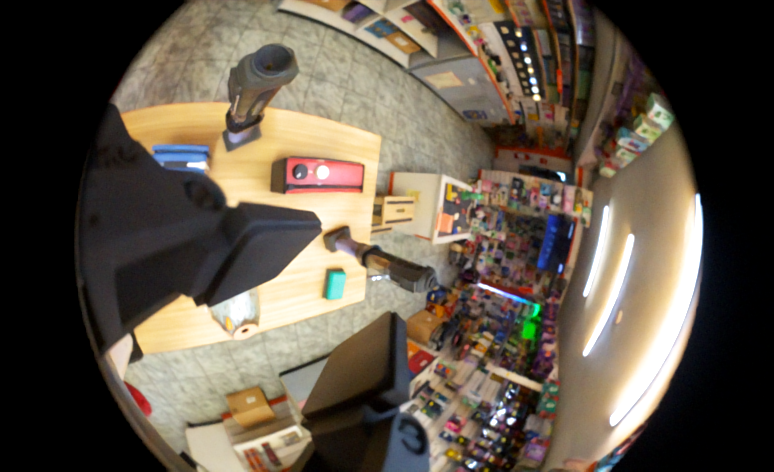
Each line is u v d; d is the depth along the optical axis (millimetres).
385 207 1401
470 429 1364
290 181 347
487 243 3224
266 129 362
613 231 1185
